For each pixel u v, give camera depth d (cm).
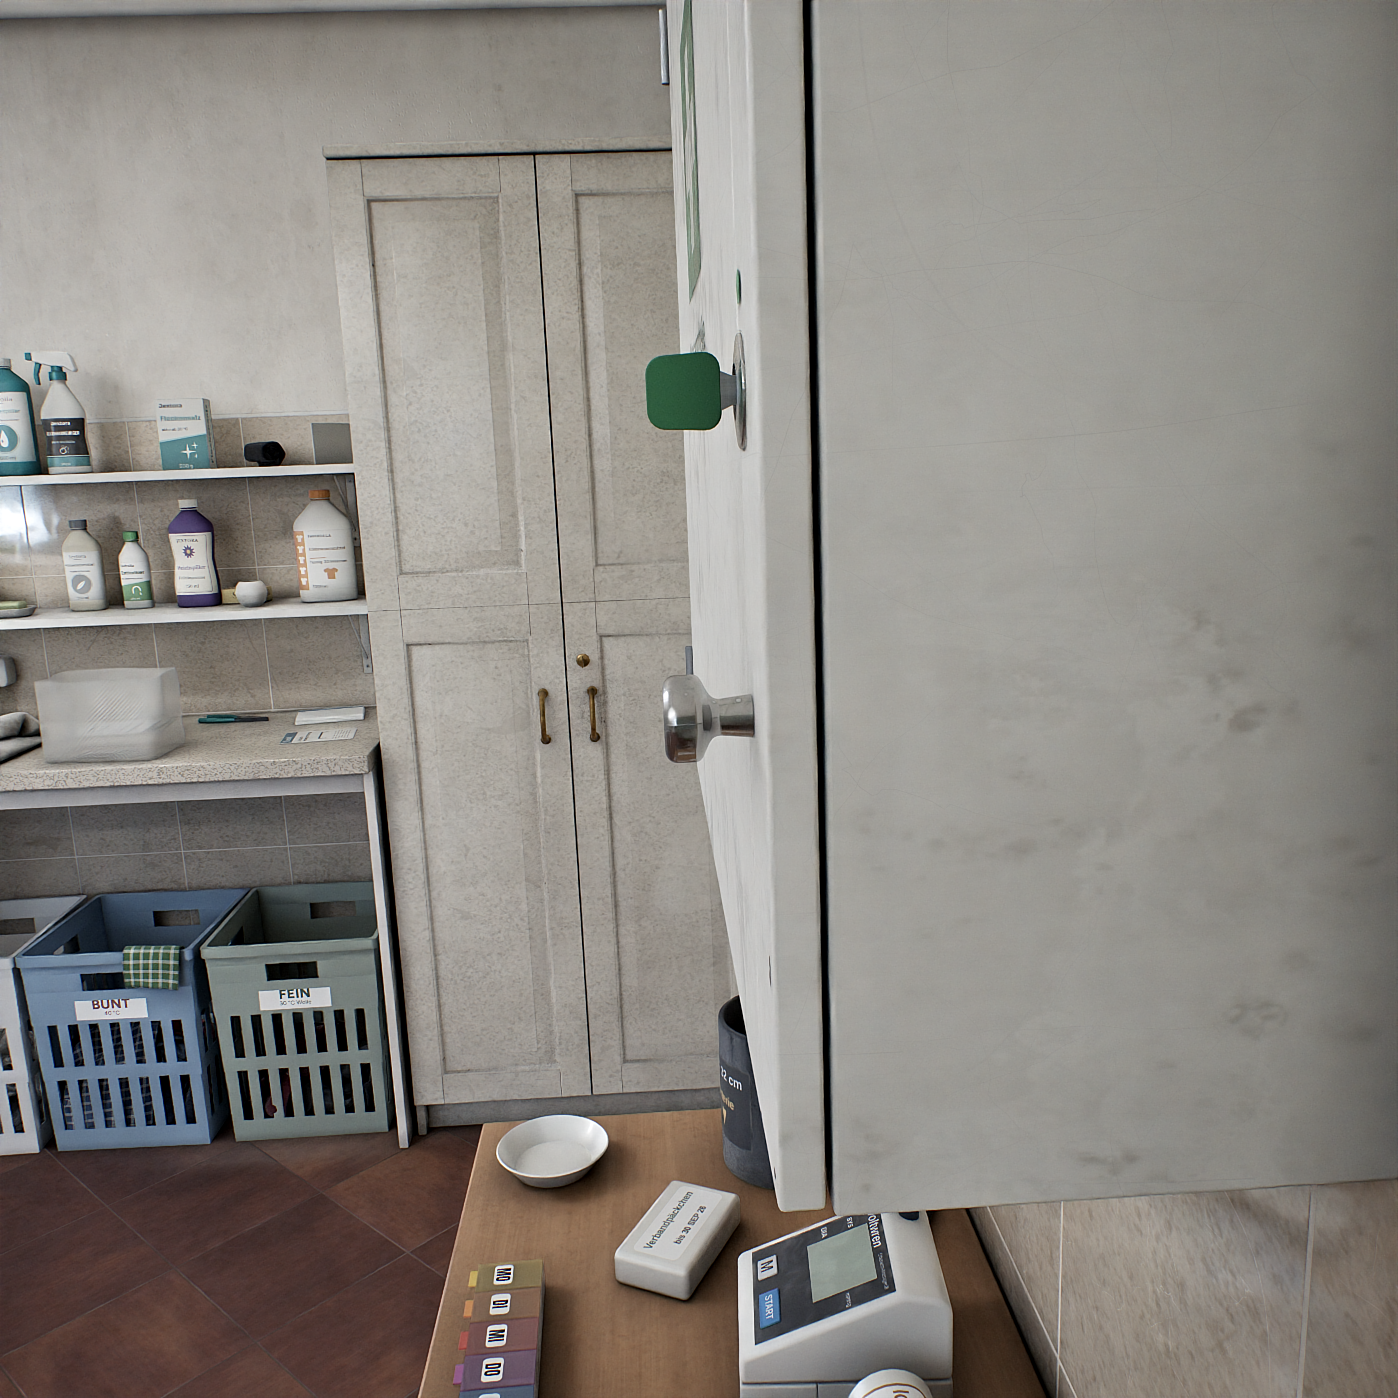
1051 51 30.8
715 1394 76.7
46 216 264.5
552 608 242.4
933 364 32.2
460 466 236.0
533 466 236.7
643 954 258.4
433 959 256.2
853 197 31.3
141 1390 194.5
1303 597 34.1
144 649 284.4
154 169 263.8
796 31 30.5
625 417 235.8
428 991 257.3
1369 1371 40.4
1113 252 31.9
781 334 32.0
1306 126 31.5
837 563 33.2
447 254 228.1
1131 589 33.8
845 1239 80.9
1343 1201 41.5
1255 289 32.3
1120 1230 62.5
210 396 273.9
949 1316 73.8
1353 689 34.7
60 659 283.8
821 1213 94.6
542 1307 84.1
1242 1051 36.8
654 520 240.1
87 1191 249.7
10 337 269.1
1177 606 33.9
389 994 254.0
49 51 258.1
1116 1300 63.6
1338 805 35.4
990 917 35.5
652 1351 80.6
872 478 32.8
